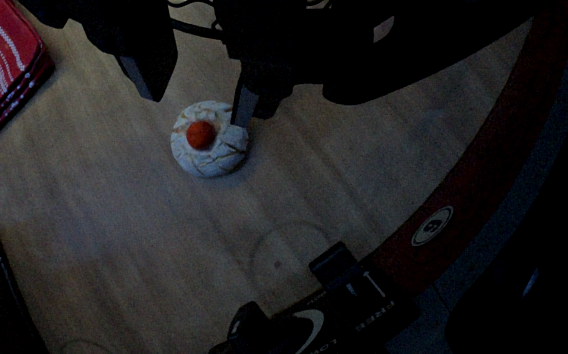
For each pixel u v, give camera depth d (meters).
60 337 0.141
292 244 0.132
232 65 0.206
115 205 0.188
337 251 0.092
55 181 0.215
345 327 0.053
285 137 0.167
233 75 0.202
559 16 0.054
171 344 0.119
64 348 0.134
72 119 0.237
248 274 0.132
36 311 0.159
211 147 0.163
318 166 0.149
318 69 0.064
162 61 0.111
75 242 0.183
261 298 0.120
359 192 0.129
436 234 0.062
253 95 0.079
